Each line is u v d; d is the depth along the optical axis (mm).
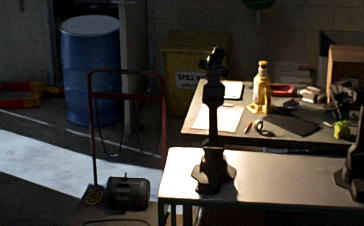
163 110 4495
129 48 5490
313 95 4141
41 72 6517
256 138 3818
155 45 6238
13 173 5217
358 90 3356
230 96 4218
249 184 3505
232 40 6110
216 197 3406
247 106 4124
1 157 5422
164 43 5797
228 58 6182
